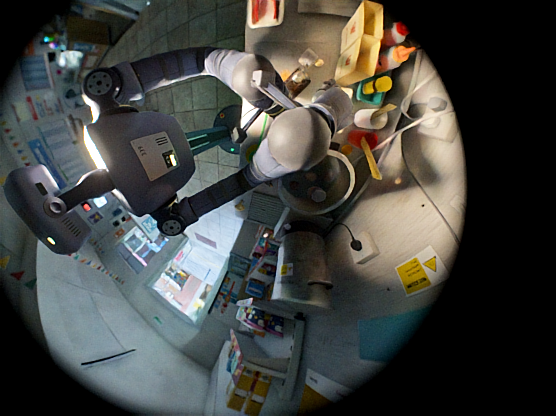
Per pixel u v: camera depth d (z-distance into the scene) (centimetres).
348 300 20.2
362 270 20.9
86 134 16.5
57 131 167.3
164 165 30.6
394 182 17.5
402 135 14.3
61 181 209.2
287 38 22.4
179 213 34.3
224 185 37.6
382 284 12.8
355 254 24.3
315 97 13.9
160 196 30.1
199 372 93.0
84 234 13.8
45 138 141.9
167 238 393.2
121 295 210.5
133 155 23.4
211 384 64.5
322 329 21.9
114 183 21.6
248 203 74.8
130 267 295.7
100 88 14.7
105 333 72.3
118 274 263.8
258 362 21.6
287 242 45.3
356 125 27.6
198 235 363.0
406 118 11.4
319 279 26.4
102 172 19.6
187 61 22.6
